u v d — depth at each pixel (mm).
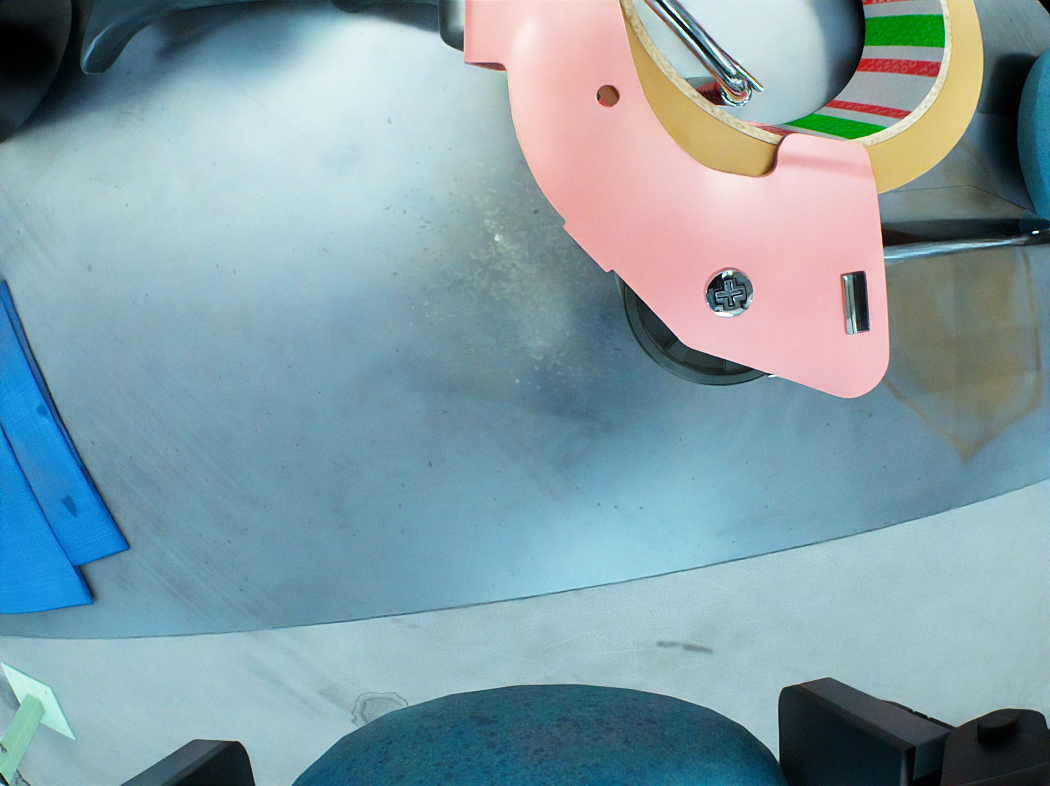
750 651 1062
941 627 1036
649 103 126
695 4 162
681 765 74
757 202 128
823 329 139
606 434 219
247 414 222
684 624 1041
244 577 253
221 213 193
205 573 254
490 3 113
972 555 969
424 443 224
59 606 265
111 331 211
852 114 145
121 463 234
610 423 217
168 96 177
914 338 198
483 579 246
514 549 239
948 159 173
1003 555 968
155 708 1231
